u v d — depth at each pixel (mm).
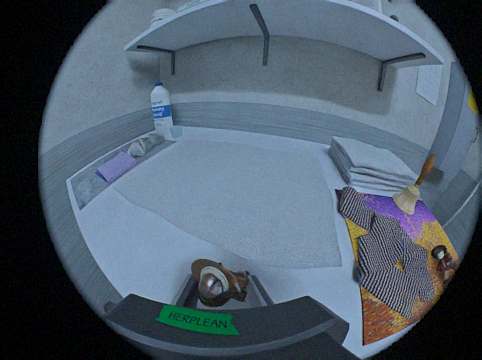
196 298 59
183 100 585
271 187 265
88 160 246
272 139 530
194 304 50
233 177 284
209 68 479
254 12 205
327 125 510
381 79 330
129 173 252
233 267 128
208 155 364
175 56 457
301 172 322
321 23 221
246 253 143
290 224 188
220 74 489
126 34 209
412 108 333
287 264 132
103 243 90
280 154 401
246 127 599
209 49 429
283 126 559
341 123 488
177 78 523
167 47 371
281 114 534
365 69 342
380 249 125
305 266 128
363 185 272
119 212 150
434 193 462
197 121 635
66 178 139
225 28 305
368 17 119
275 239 165
